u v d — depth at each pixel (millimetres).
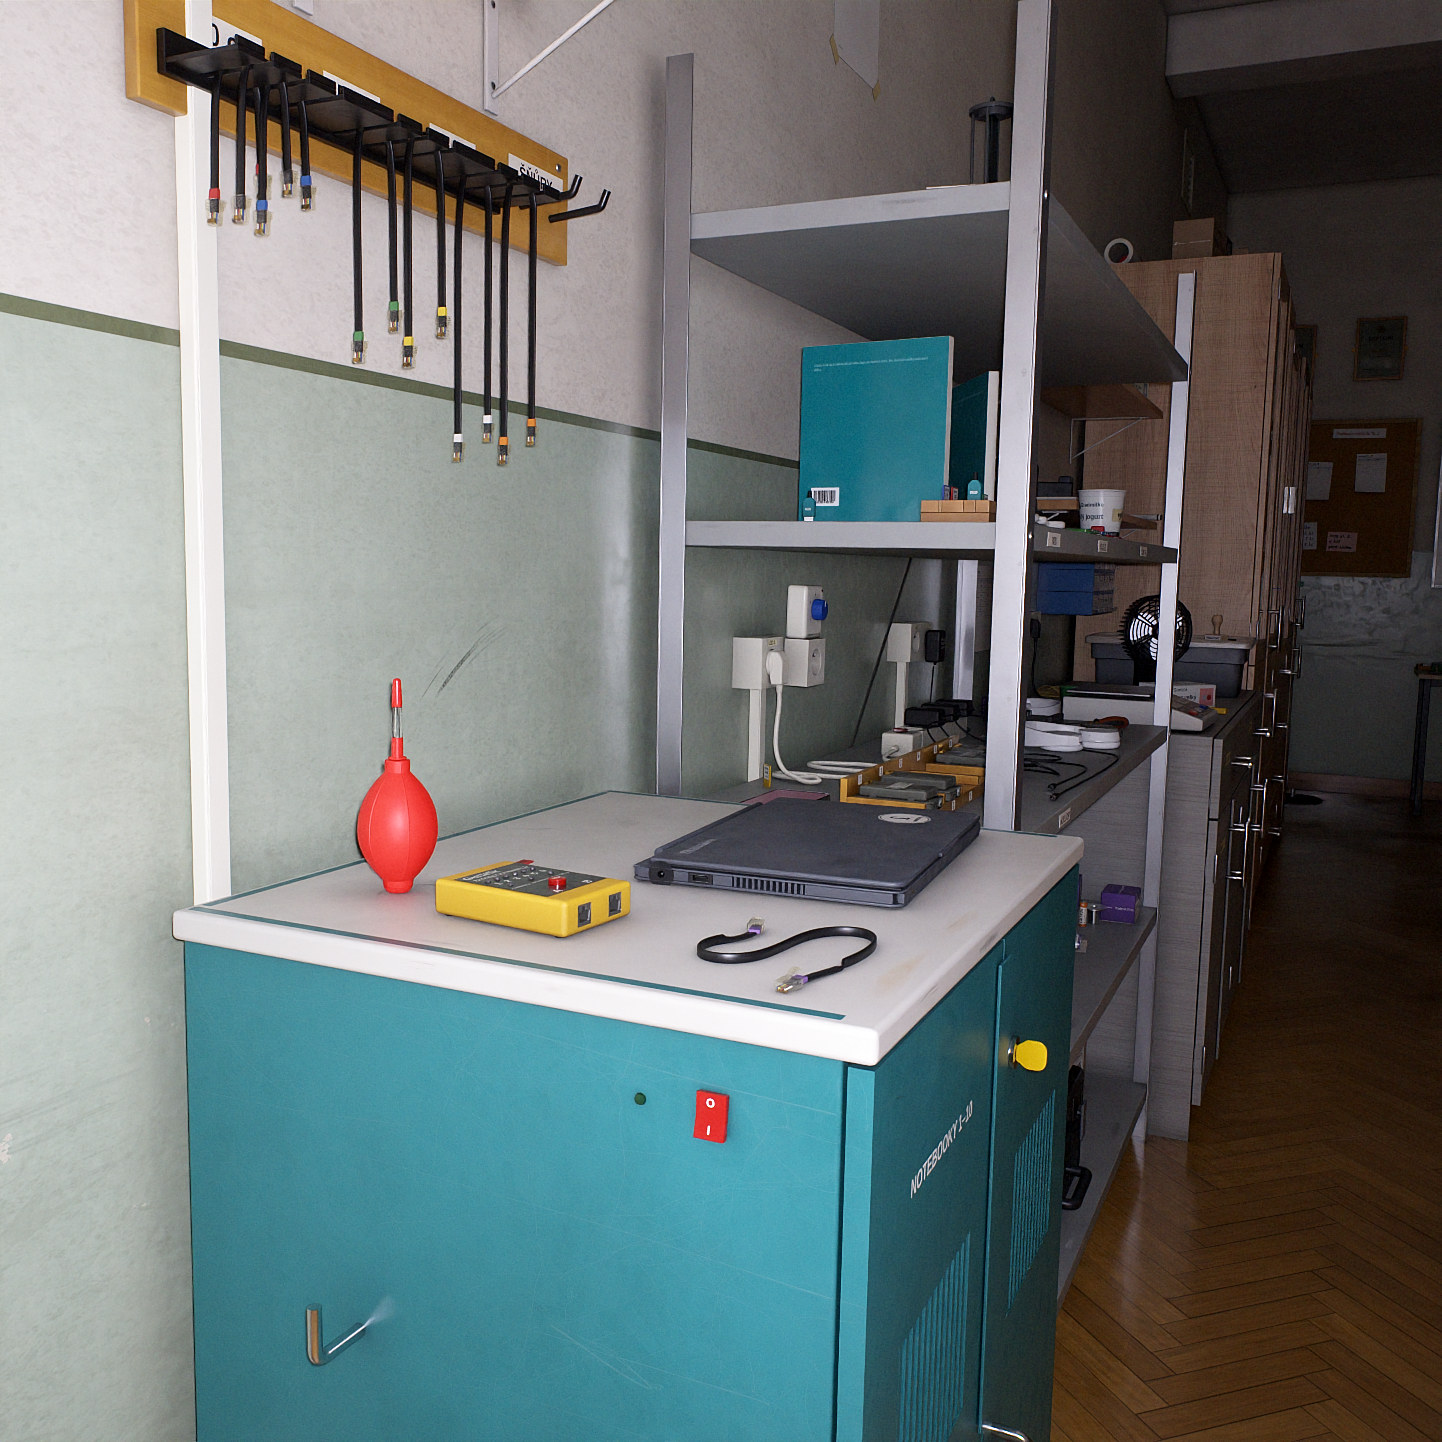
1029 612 1492
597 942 915
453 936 923
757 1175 797
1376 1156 2786
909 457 1737
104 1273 986
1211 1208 2542
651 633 1688
